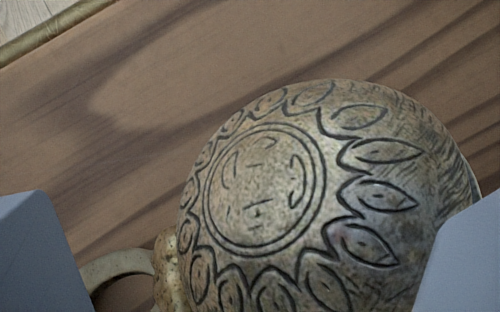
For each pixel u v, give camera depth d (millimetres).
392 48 179
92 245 181
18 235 101
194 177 141
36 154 181
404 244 121
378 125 129
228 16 180
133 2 181
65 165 181
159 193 180
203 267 132
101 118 181
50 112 181
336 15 179
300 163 125
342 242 120
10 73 182
